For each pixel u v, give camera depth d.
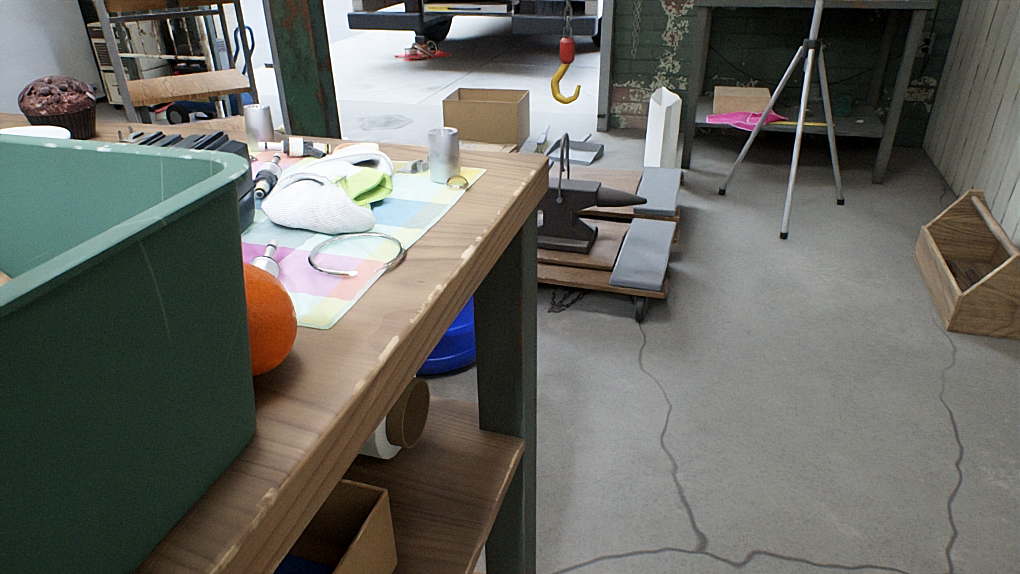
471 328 1.781
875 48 3.261
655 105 3.017
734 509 1.395
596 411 1.677
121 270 0.232
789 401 1.694
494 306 0.758
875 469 1.484
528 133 3.707
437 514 0.733
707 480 1.467
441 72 5.287
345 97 4.635
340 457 0.364
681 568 1.274
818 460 1.512
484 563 1.294
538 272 2.083
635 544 1.324
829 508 1.392
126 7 2.506
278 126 4.032
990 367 1.797
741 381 1.769
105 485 0.245
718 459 1.522
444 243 0.539
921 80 3.263
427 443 0.832
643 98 3.708
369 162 0.684
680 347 1.912
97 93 4.599
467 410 0.885
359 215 0.522
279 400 0.369
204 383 0.289
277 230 0.566
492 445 0.826
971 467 1.483
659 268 2.034
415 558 0.684
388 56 5.935
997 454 1.515
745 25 3.391
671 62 3.580
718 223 2.652
